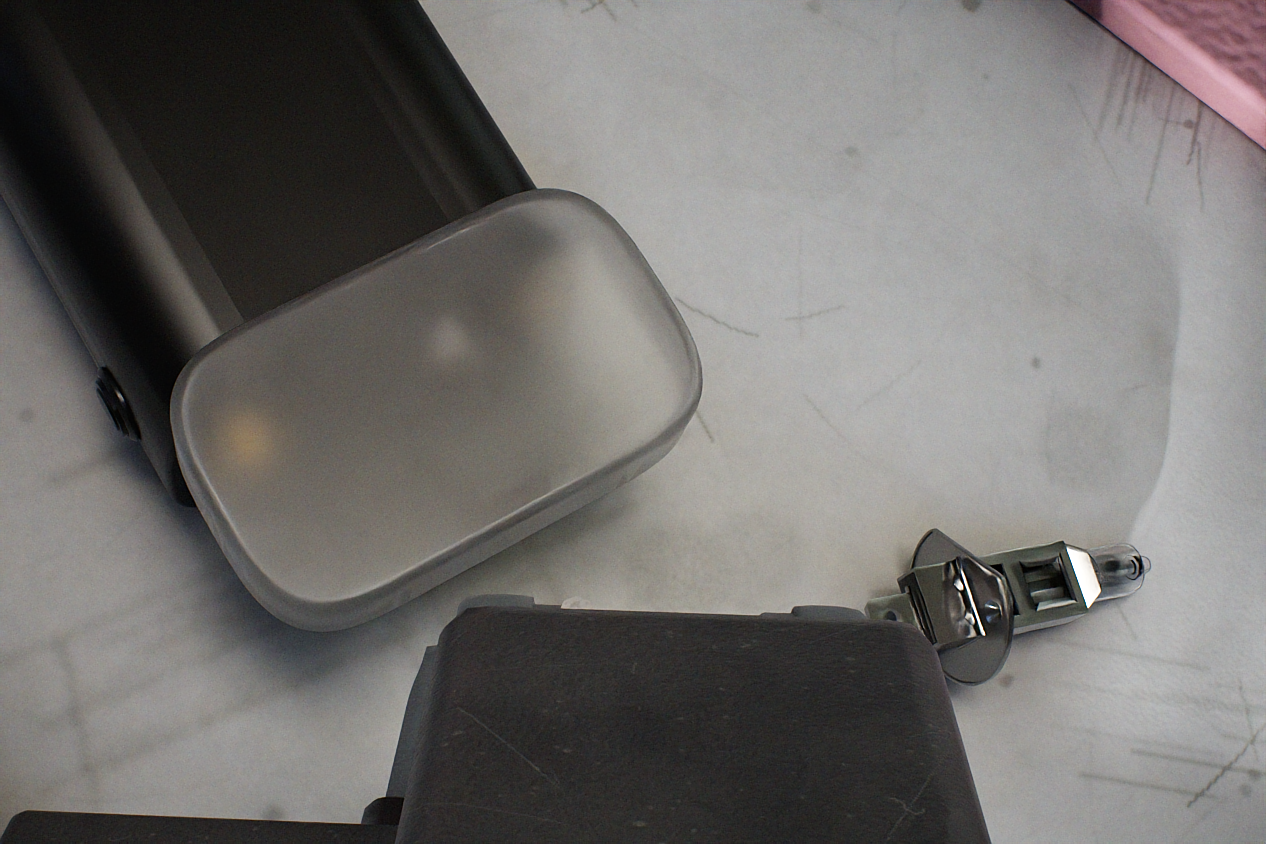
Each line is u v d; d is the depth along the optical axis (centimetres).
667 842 10.0
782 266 31.8
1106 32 34.3
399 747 16.3
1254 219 33.5
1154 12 33.4
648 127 32.2
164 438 25.9
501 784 10.4
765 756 10.8
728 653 11.9
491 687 11.4
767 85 32.8
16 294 29.6
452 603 29.1
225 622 28.5
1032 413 31.6
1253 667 30.8
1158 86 34.1
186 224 26.1
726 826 10.1
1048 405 31.7
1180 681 30.6
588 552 29.7
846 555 30.3
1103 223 33.0
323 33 27.4
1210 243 33.2
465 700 11.3
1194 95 34.1
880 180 32.6
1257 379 32.5
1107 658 30.5
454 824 10.1
